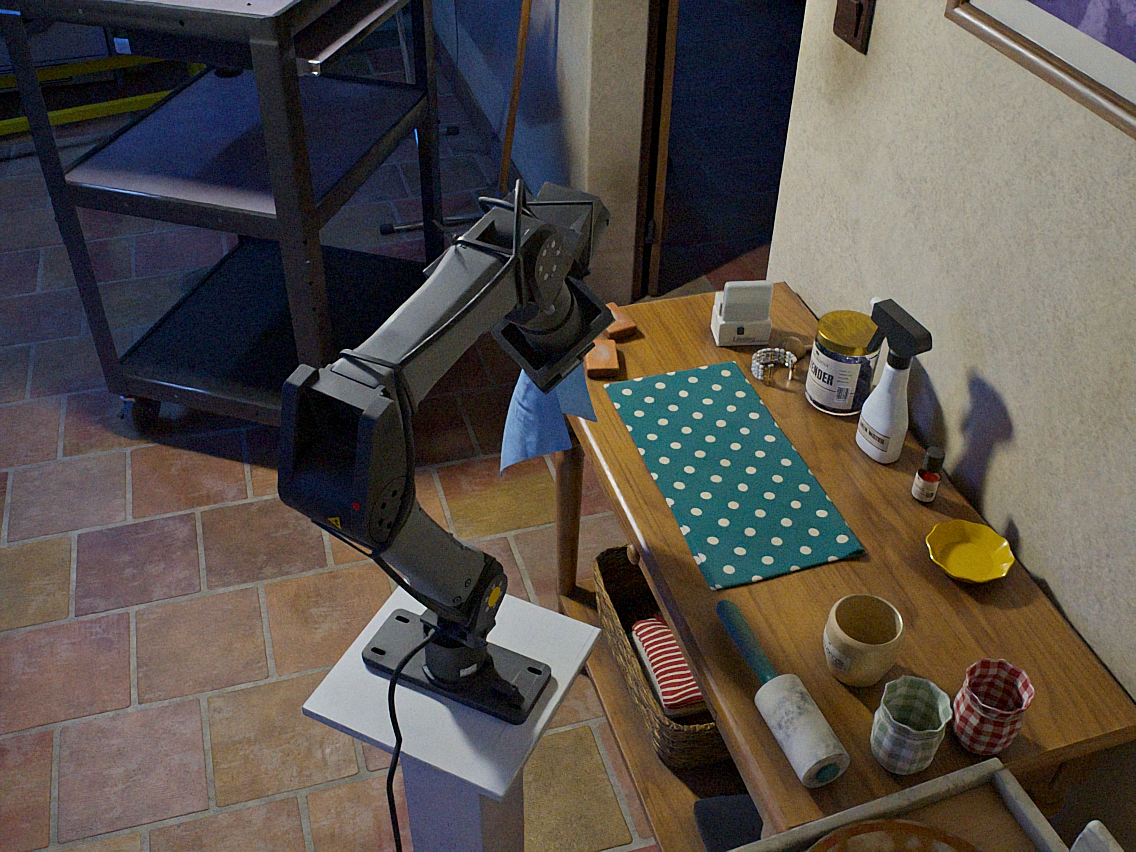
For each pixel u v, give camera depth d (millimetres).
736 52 4581
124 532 2400
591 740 2021
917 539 1350
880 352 1591
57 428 2664
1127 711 1158
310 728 2028
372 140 2367
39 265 3231
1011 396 1318
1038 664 1205
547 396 1218
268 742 2003
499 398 2782
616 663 1904
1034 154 1202
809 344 1660
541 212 1014
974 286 1350
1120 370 1134
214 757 1976
